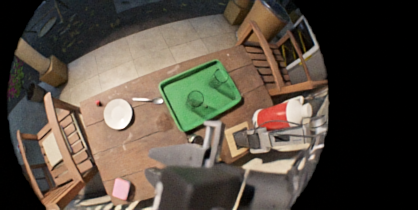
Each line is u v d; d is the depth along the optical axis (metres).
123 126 0.553
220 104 0.597
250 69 0.649
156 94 0.606
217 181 0.061
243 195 0.085
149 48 1.320
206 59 0.654
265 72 0.828
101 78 1.236
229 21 1.431
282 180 0.075
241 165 0.620
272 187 0.075
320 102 0.542
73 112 0.755
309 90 1.095
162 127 0.572
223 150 0.552
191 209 0.050
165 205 0.061
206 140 0.143
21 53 0.534
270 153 0.548
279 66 0.850
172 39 1.352
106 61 1.281
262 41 0.632
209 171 0.080
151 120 0.578
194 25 1.411
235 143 0.546
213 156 0.127
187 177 0.063
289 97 1.235
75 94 1.194
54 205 0.222
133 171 0.525
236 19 1.327
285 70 0.845
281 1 1.835
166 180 0.069
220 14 1.484
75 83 1.222
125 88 0.610
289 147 0.463
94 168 0.608
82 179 0.451
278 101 1.218
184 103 0.595
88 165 0.664
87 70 1.257
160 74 0.629
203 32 1.388
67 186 0.489
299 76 0.886
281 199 0.060
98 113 0.580
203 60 0.652
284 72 0.840
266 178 0.086
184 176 0.064
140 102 0.596
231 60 0.658
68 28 1.431
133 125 0.572
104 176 0.513
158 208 0.066
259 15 0.894
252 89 0.622
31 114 1.122
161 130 0.572
